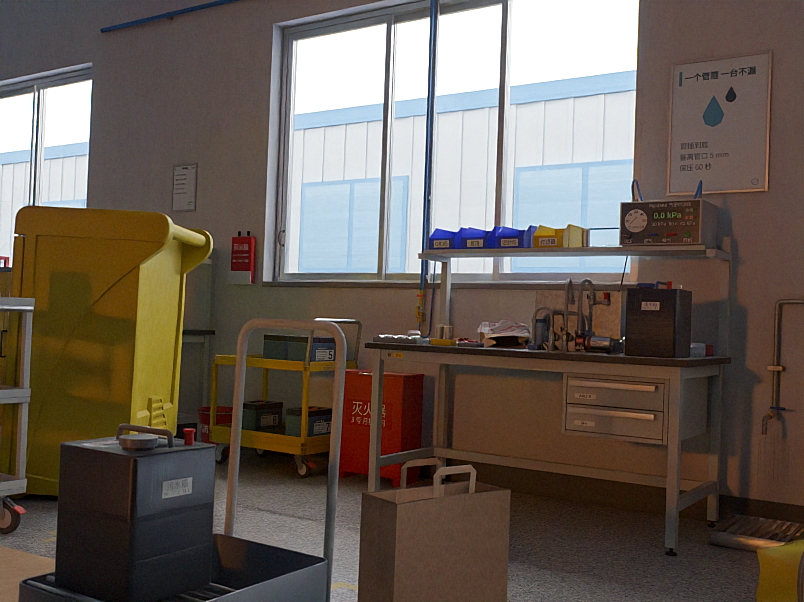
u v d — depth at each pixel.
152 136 6.142
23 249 3.888
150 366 4.194
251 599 1.674
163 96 6.094
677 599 2.800
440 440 4.625
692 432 3.677
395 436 4.520
